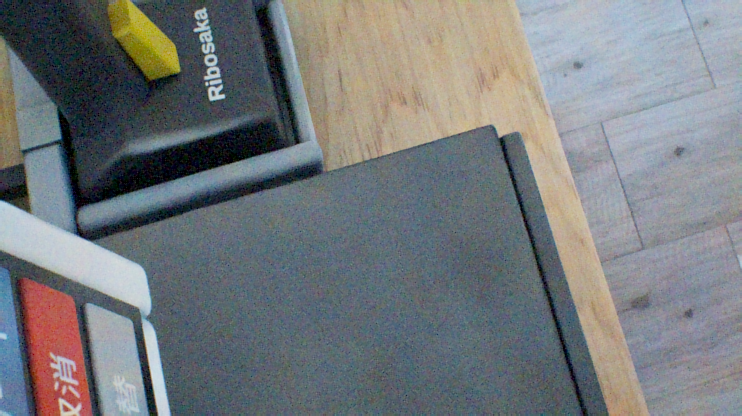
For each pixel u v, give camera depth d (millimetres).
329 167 606
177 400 460
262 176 550
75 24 489
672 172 1609
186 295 475
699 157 1616
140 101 540
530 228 489
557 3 1702
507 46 628
